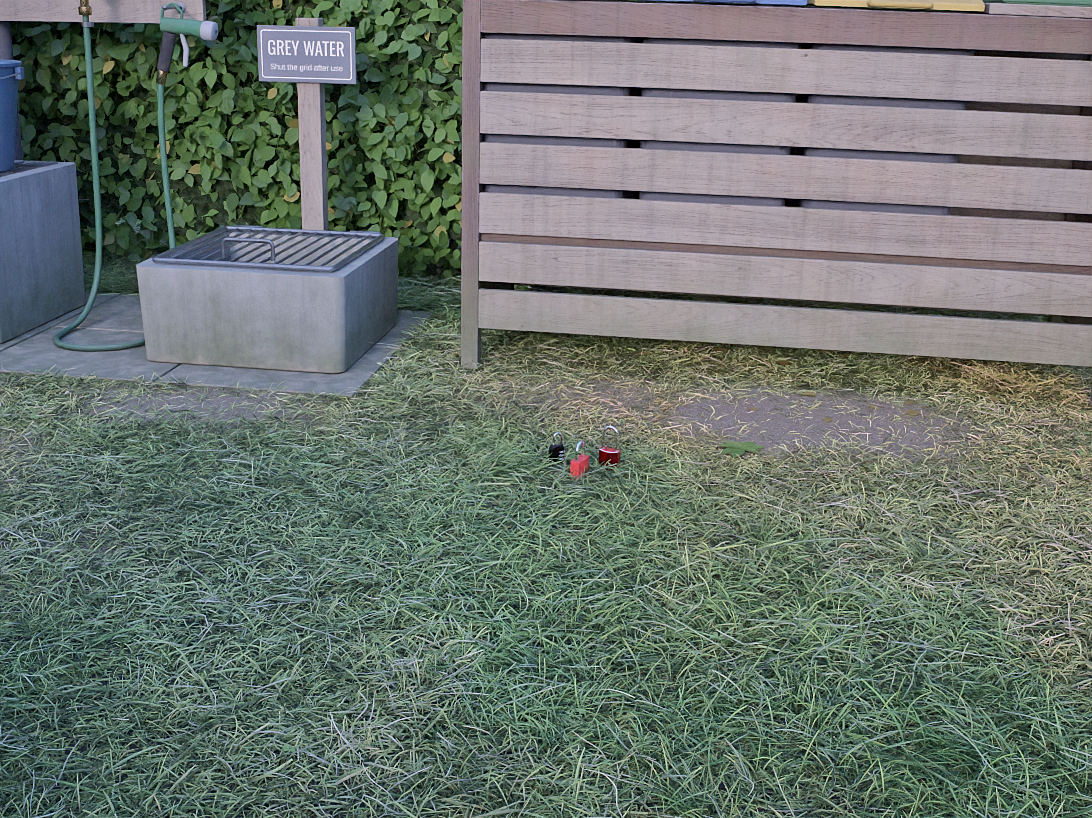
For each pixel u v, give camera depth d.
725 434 2.505
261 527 2.003
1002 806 1.335
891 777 1.357
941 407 2.715
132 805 1.290
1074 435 2.555
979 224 2.636
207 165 3.557
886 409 2.688
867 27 2.546
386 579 1.823
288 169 3.476
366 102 3.424
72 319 3.234
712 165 2.682
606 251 2.774
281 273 2.762
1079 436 2.520
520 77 2.684
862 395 2.781
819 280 2.724
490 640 1.680
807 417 2.619
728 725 1.487
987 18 2.506
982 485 2.273
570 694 1.553
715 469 2.313
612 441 2.452
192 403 2.608
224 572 1.854
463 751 1.394
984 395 2.808
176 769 1.363
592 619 1.715
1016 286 2.664
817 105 2.611
